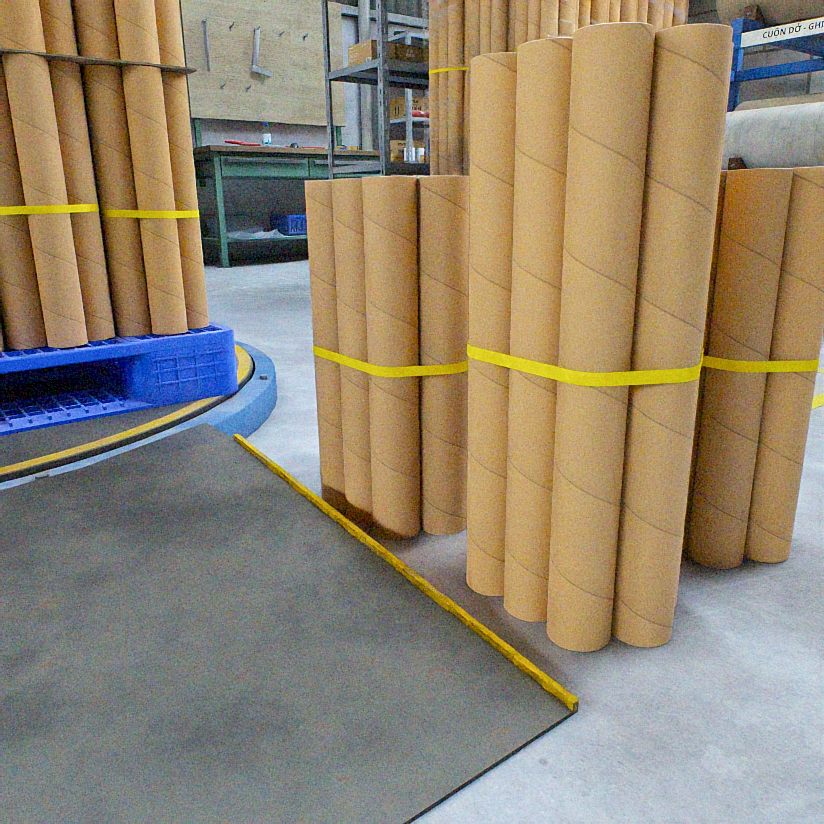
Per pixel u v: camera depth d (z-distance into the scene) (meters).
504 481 0.744
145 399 1.254
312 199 0.898
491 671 0.640
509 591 0.741
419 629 0.690
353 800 0.509
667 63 0.553
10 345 1.178
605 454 0.627
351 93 5.853
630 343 0.614
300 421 1.421
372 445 0.899
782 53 2.890
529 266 0.638
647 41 0.541
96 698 0.588
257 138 5.445
